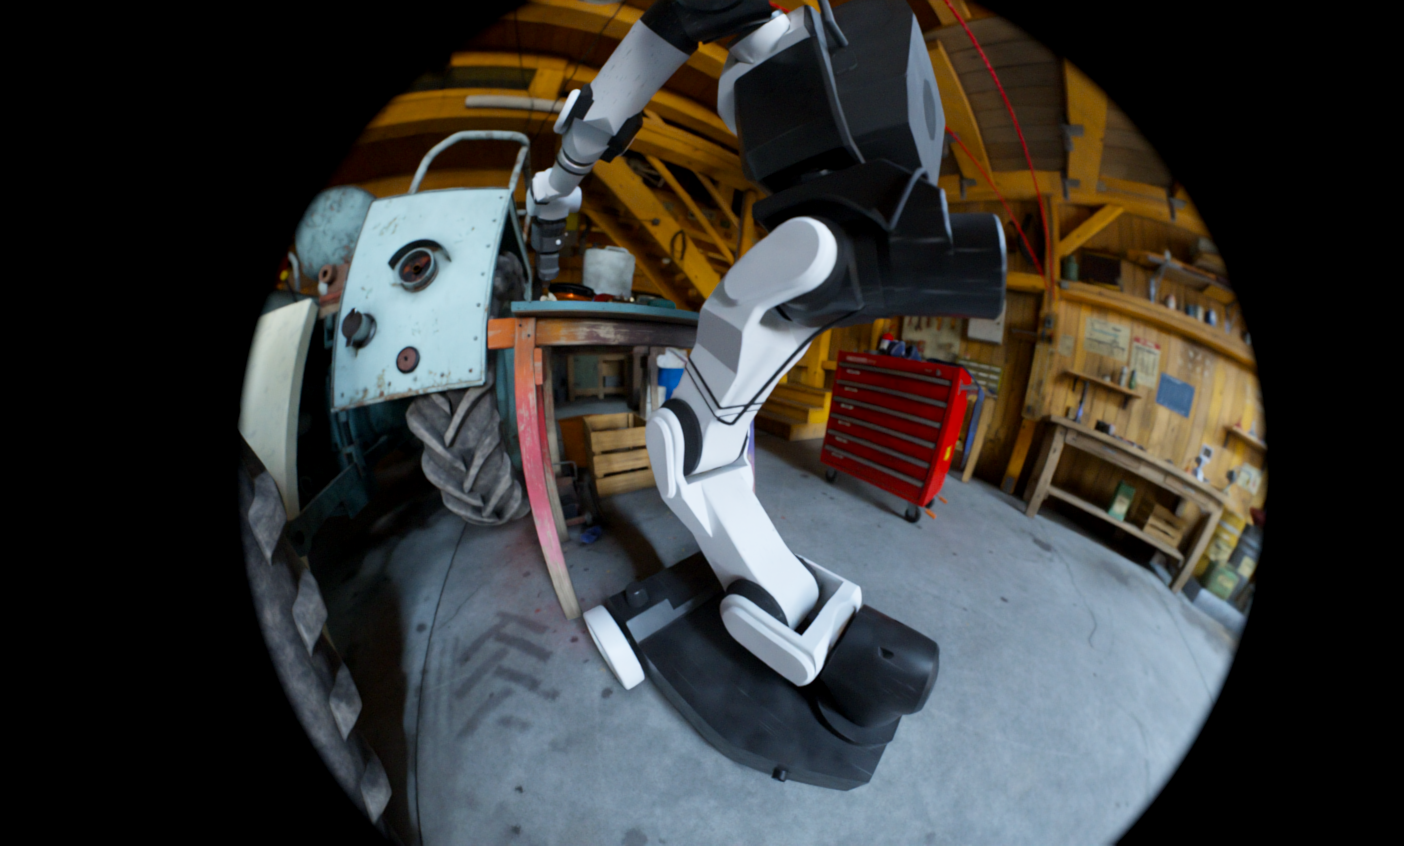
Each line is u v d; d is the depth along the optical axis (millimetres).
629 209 1683
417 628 366
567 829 168
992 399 2021
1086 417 1277
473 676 355
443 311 331
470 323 385
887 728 308
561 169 232
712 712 351
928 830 191
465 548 719
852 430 1540
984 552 1116
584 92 111
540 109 606
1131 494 895
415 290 262
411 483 978
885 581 928
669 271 2797
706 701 369
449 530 769
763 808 281
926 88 90
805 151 175
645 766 329
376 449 406
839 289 239
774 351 363
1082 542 1189
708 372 391
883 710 286
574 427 1465
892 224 167
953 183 1540
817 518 1343
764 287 254
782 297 257
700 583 614
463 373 397
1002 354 1958
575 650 535
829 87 108
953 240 150
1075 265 1009
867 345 3215
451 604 494
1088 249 856
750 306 282
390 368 265
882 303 234
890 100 98
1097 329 1095
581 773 277
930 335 2507
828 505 1490
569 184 277
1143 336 719
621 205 2007
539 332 497
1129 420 1014
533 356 479
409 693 216
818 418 2905
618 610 476
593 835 175
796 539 1156
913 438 1225
